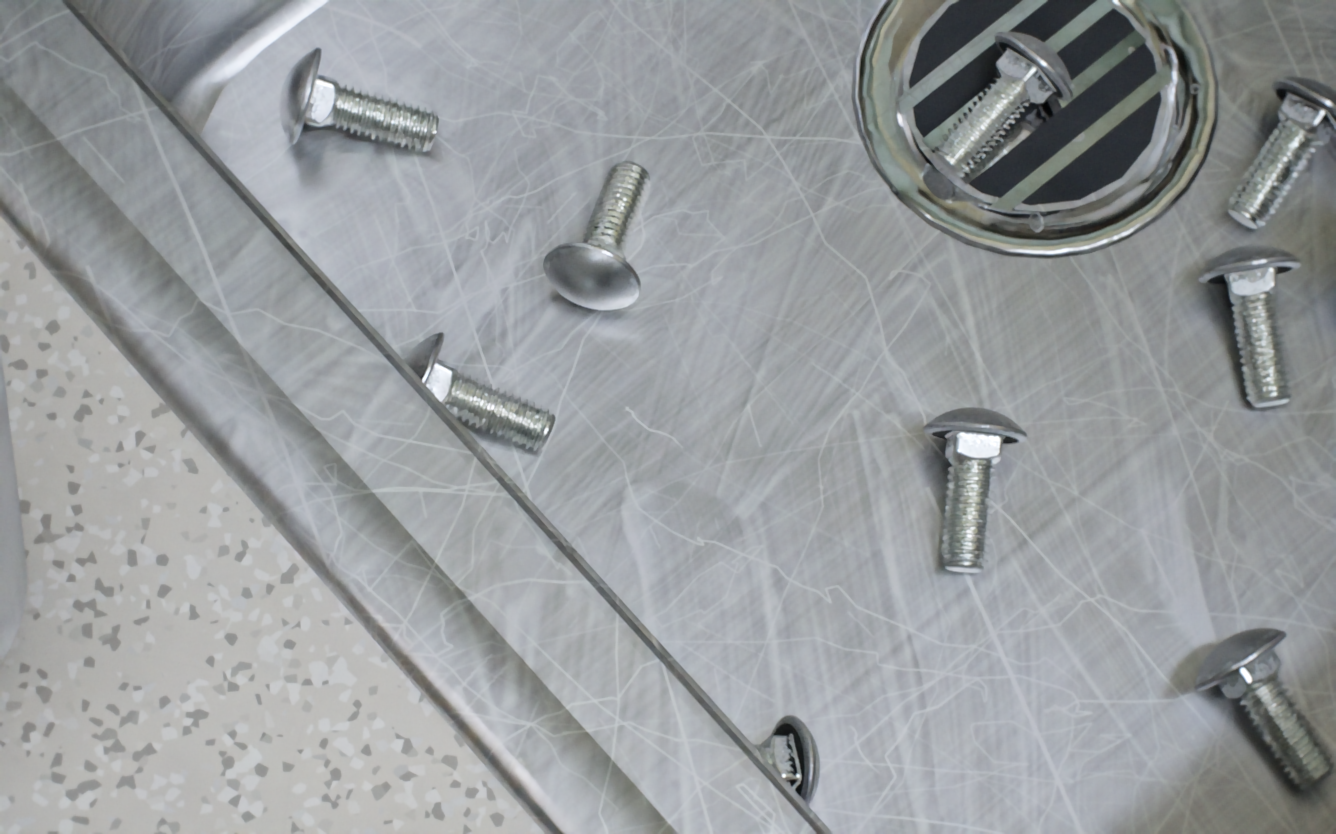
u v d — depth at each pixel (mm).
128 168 749
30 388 736
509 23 958
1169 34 955
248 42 955
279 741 711
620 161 944
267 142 946
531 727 708
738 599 905
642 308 931
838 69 953
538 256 936
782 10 959
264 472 726
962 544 897
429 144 939
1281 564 907
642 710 711
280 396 732
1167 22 956
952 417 898
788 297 932
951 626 902
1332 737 892
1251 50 955
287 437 728
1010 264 935
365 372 734
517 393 923
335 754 710
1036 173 942
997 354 926
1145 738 892
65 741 711
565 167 944
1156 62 954
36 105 754
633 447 918
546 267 921
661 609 904
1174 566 907
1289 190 941
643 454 917
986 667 899
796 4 959
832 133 947
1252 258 910
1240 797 887
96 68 757
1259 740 892
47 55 758
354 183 943
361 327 739
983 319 930
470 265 935
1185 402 922
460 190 942
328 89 932
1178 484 915
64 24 760
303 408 732
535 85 952
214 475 730
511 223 939
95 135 752
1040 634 901
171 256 743
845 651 900
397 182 943
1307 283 933
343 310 739
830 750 892
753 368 925
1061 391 923
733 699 896
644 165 944
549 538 723
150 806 707
